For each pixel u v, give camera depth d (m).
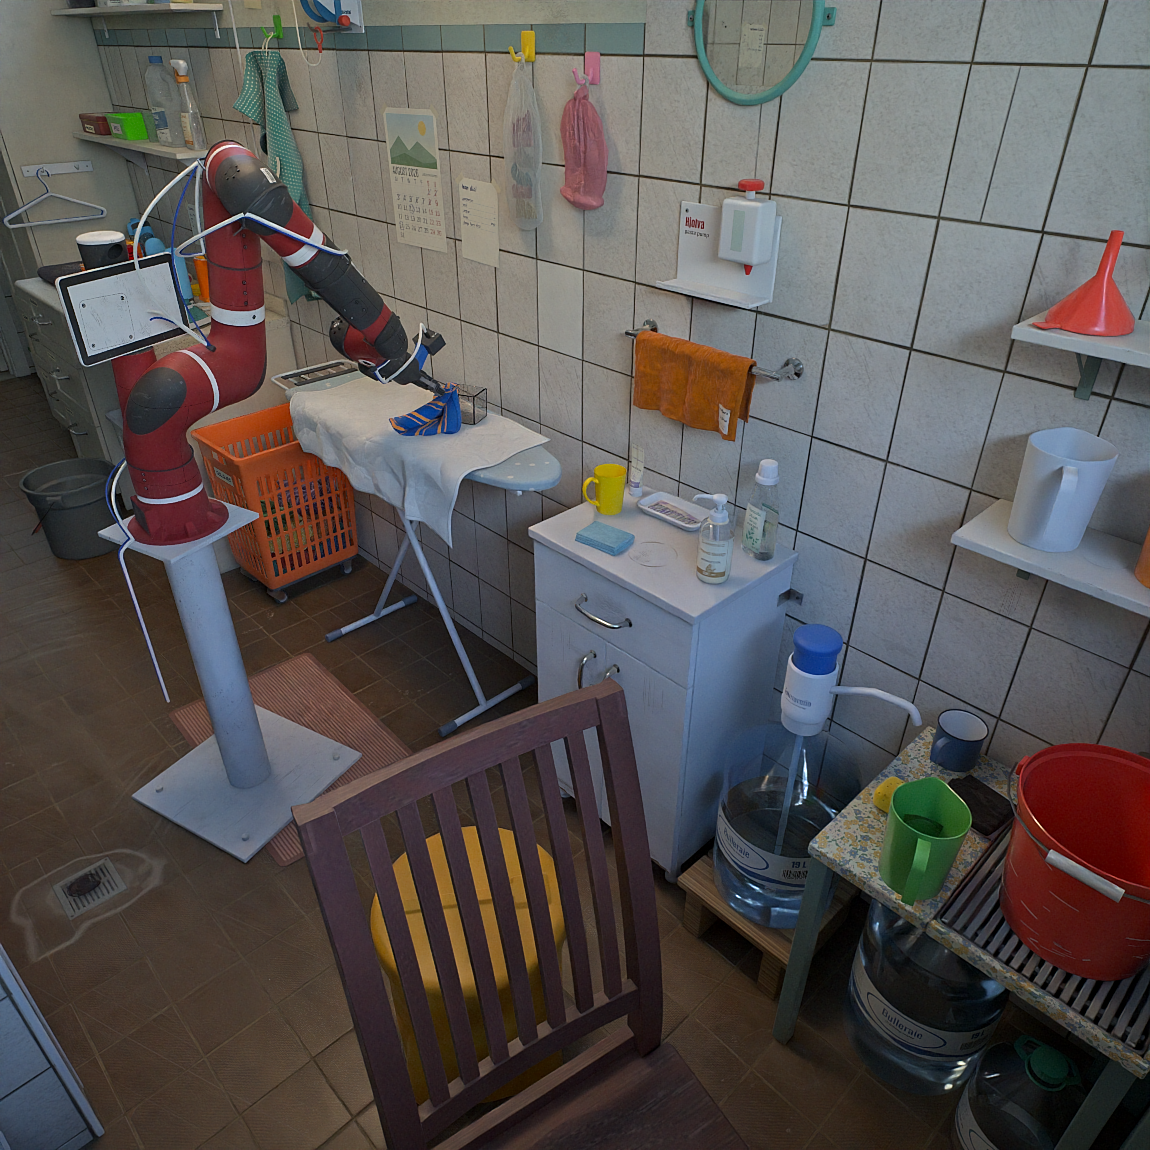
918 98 1.281
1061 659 1.445
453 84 1.991
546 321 2.063
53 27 3.235
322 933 1.940
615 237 1.809
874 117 1.337
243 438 2.995
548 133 1.836
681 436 1.885
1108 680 1.400
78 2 3.111
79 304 1.561
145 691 2.654
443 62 1.988
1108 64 1.102
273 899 2.016
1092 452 1.258
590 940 1.926
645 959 1.158
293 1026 1.757
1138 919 1.122
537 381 2.171
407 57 2.071
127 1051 1.713
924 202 1.331
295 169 2.528
